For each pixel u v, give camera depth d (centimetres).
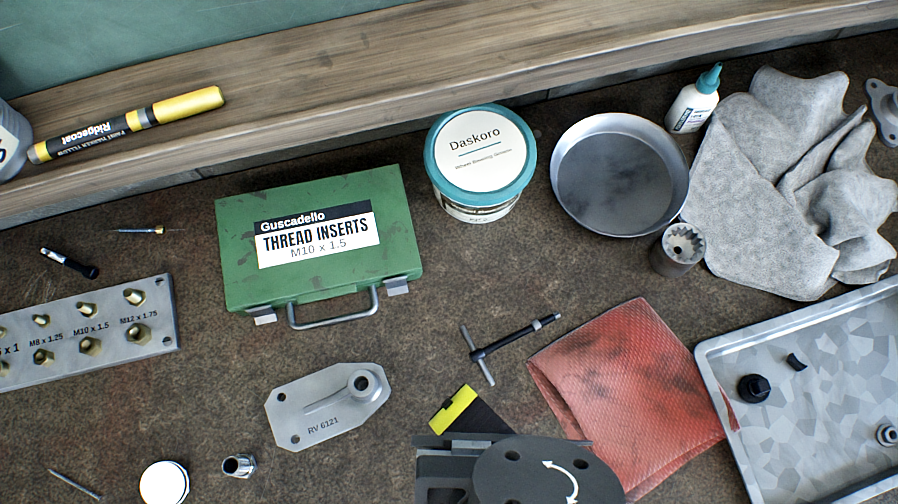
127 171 44.6
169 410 64.4
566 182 70.9
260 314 65.6
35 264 69.6
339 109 44.6
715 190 71.3
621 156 72.0
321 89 47.0
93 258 69.8
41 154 44.0
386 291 68.5
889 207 69.0
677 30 46.8
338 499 61.6
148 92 46.9
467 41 48.3
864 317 67.1
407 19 49.0
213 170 72.3
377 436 63.6
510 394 64.9
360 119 46.1
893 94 73.6
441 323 67.4
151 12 43.5
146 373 65.7
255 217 67.1
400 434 63.6
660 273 68.8
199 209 71.8
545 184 72.7
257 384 65.3
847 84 71.5
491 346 65.5
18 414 64.1
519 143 65.4
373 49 48.1
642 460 62.3
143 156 43.5
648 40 46.5
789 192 67.7
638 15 49.1
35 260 69.8
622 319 65.6
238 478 62.3
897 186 72.7
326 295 64.6
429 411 64.4
